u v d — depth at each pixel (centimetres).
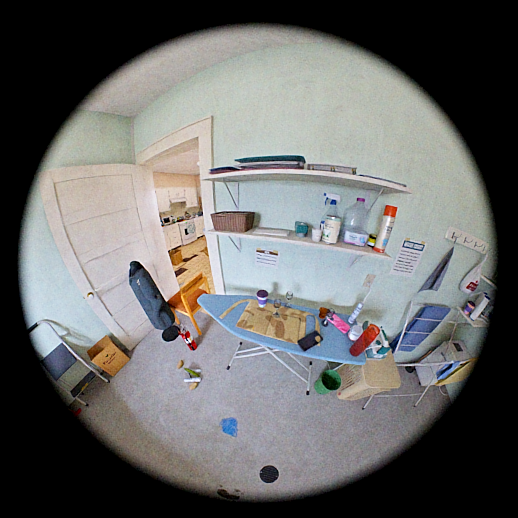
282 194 78.6
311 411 81.8
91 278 79.8
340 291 94.1
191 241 487.0
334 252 83.5
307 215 79.4
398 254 66.5
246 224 76.6
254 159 58.5
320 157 61.2
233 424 73.8
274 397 96.6
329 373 99.5
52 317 44.7
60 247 50.4
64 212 49.1
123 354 100.9
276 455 51.1
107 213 86.0
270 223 90.1
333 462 38.6
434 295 63.1
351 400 83.2
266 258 103.4
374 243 60.2
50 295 45.4
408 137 35.7
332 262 86.9
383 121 37.8
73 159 44.3
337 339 67.4
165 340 141.9
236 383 108.5
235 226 77.1
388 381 54.7
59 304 52.9
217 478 32.0
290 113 53.5
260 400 94.2
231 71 44.6
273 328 77.3
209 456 47.4
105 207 82.6
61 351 44.3
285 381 110.5
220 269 121.6
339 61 26.2
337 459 40.0
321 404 86.1
